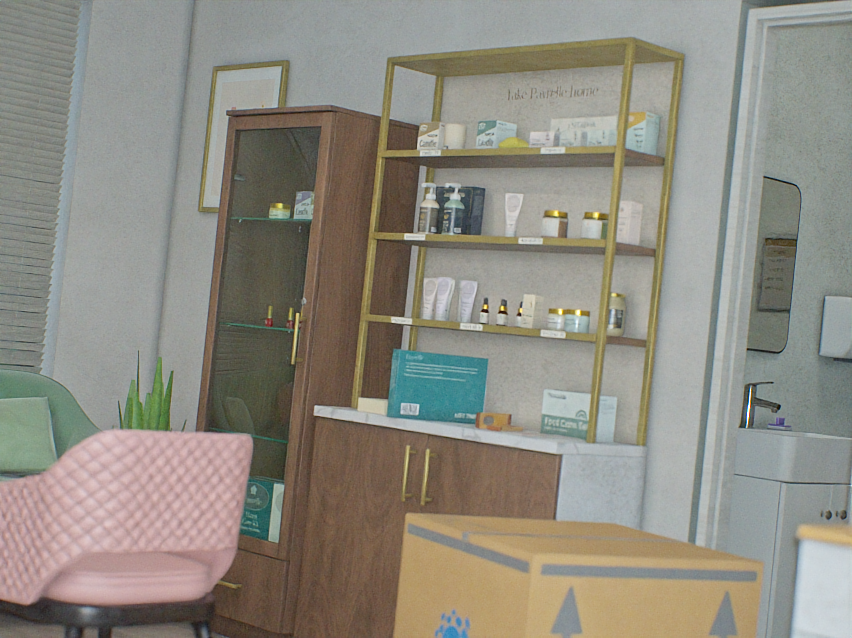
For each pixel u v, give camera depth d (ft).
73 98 19.787
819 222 19.568
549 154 15.001
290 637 16.566
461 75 17.010
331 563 15.998
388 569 15.408
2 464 17.294
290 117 16.970
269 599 16.531
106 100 19.870
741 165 14.415
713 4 14.791
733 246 14.401
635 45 14.435
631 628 11.501
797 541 17.136
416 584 12.602
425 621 12.411
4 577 11.480
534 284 16.046
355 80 18.291
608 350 15.298
